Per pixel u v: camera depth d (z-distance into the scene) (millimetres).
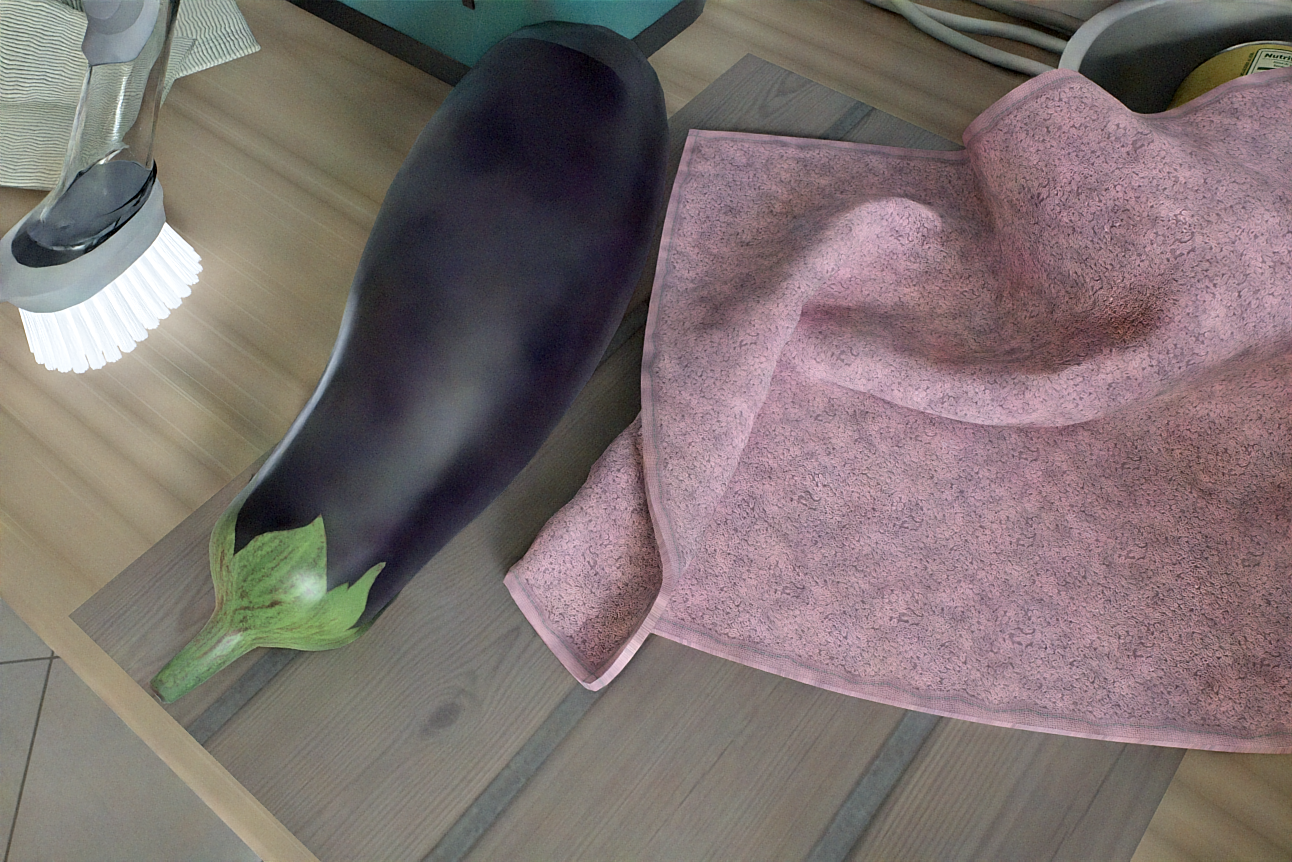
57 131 578
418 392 371
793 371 469
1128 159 392
